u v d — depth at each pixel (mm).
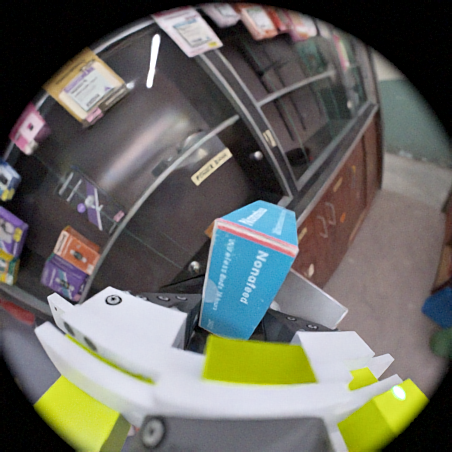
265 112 458
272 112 469
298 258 585
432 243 547
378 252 900
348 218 757
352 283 954
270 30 120
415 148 727
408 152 852
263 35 128
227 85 206
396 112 628
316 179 483
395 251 791
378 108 492
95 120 132
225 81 199
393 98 530
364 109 468
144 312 52
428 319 407
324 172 483
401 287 656
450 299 270
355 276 962
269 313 102
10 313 154
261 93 403
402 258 726
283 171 392
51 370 184
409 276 635
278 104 458
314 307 297
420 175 739
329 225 628
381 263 848
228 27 151
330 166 479
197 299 100
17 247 110
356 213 943
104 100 115
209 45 129
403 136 770
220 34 177
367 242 1004
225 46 235
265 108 448
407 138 740
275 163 365
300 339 55
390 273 762
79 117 106
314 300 305
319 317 278
